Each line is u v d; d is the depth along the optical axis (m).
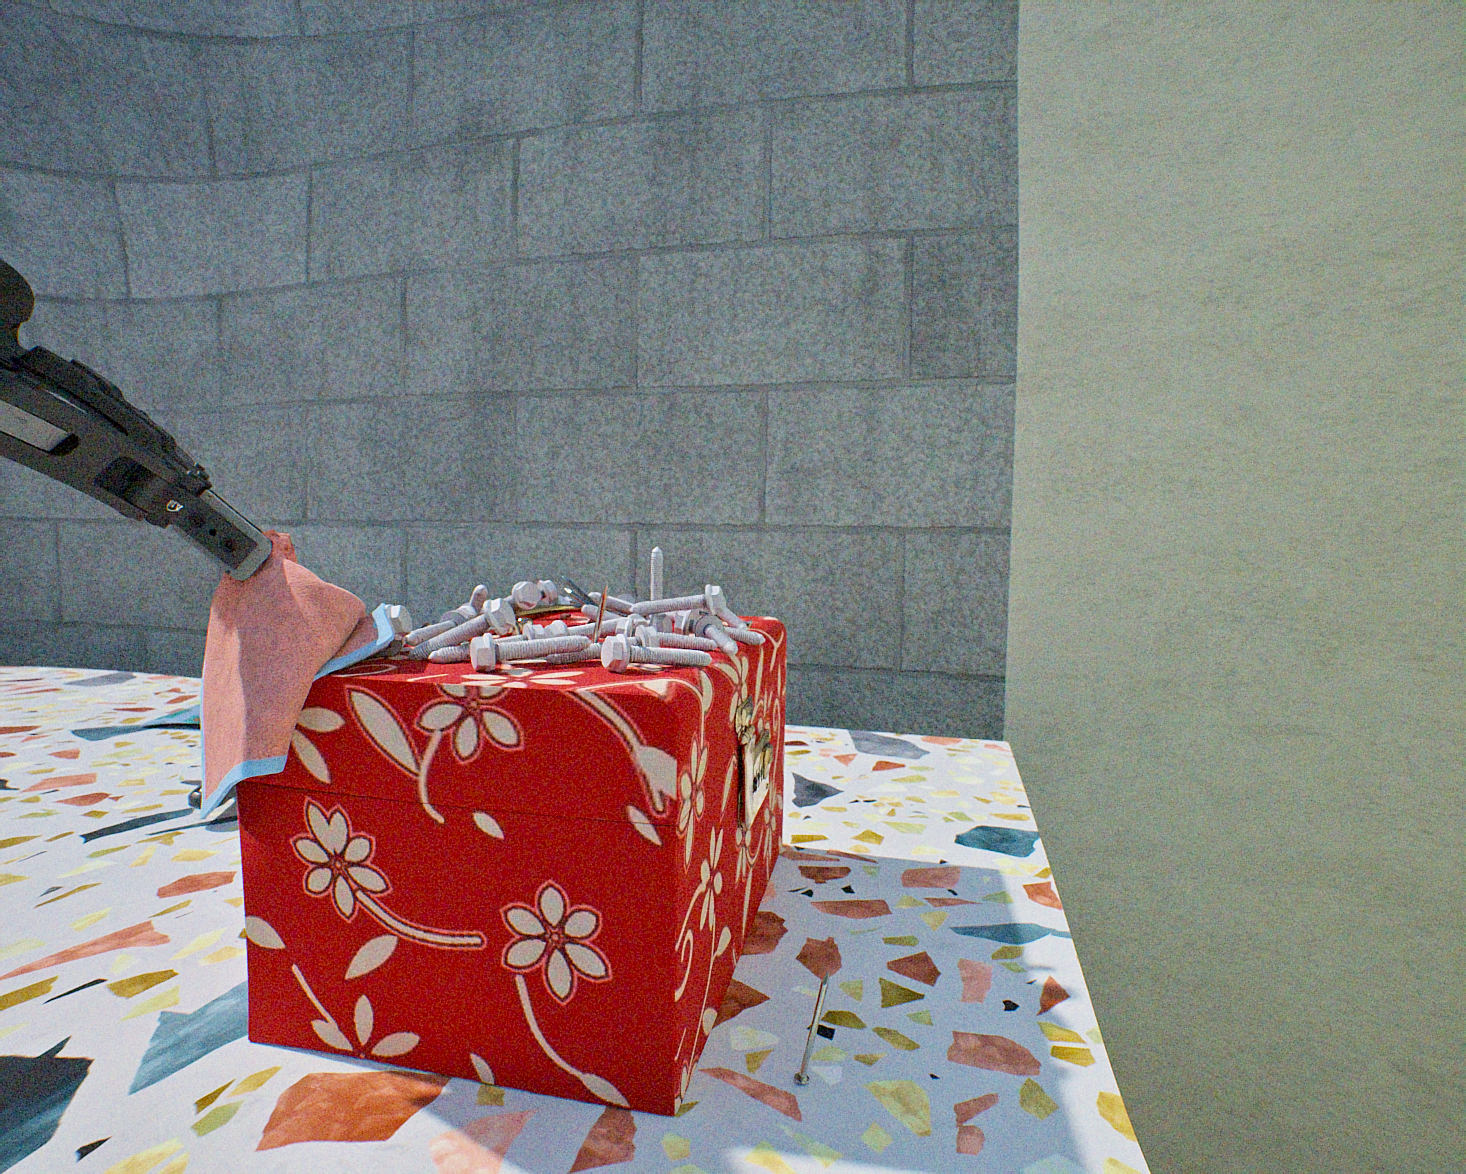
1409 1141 1.015
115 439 0.288
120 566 1.465
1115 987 1.079
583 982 0.315
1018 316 1.060
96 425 0.282
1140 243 1.016
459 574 1.285
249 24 1.319
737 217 1.142
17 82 1.421
